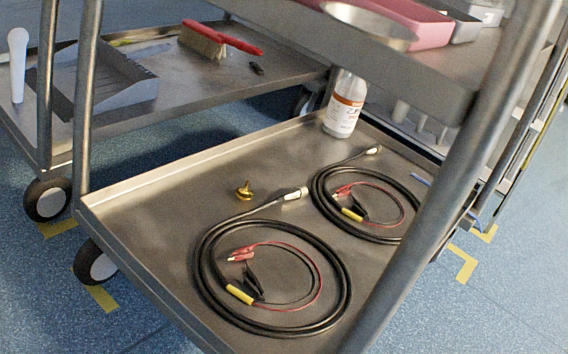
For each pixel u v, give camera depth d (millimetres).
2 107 702
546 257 1095
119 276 709
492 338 803
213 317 520
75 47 944
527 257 1071
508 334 821
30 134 699
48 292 634
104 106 811
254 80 1110
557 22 942
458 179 263
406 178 915
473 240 1070
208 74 1071
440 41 394
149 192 671
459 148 257
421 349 746
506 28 222
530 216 1258
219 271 574
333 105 947
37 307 605
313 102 1289
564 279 1031
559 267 1072
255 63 1180
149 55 975
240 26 1414
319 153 901
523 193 1373
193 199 687
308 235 685
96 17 458
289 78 1124
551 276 1028
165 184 697
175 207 661
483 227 1133
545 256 1098
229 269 591
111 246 564
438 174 276
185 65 1082
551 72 724
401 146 991
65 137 721
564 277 1039
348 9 334
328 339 536
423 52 373
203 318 514
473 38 490
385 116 1228
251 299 549
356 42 276
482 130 244
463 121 257
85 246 623
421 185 908
